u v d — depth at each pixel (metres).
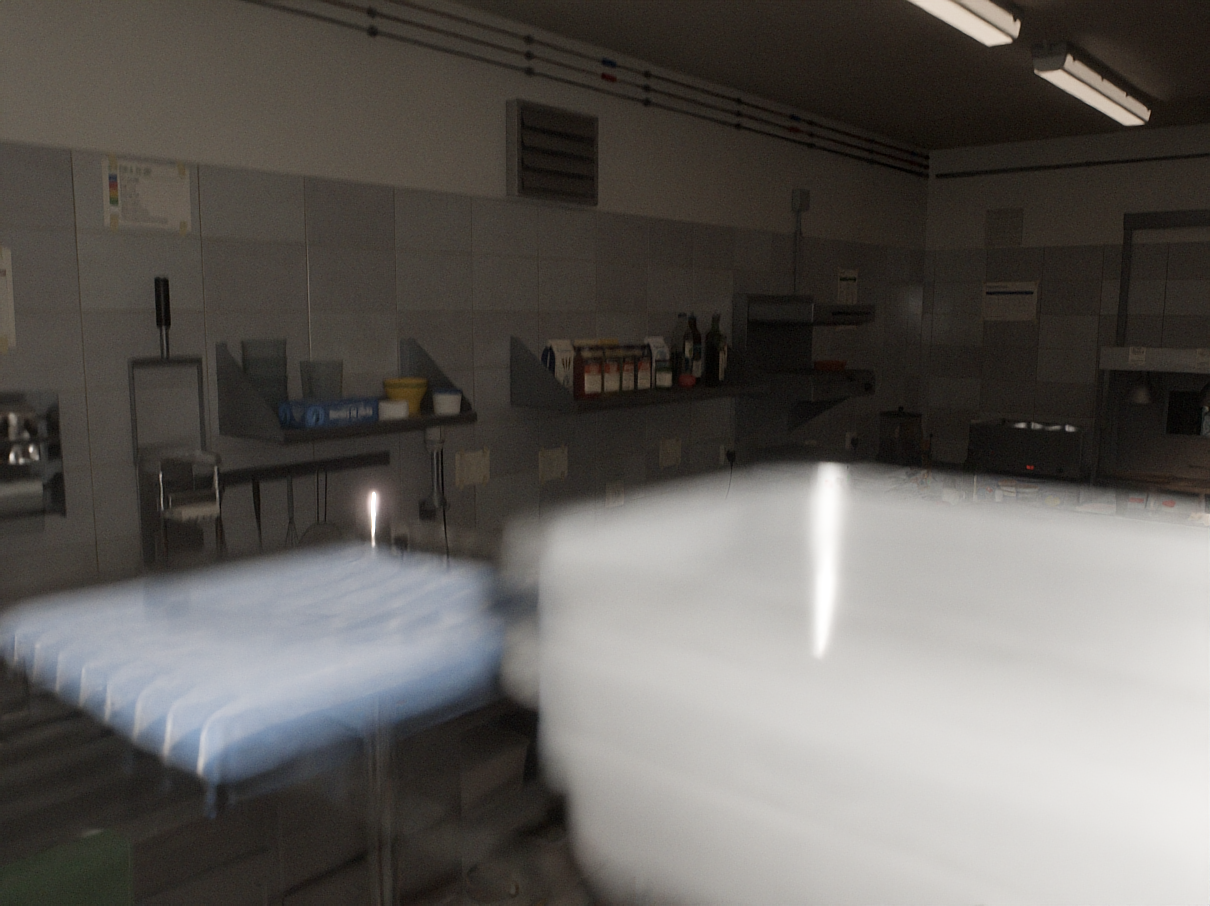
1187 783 0.158
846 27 3.244
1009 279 5.483
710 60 3.687
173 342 2.449
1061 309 5.325
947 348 5.747
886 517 0.355
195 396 2.505
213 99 2.466
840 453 4.346
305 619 0.466
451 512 3.194
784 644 0.204
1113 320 5.166
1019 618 0.322
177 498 2.344
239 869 1.952
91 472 2.331
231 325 2.561
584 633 0.240
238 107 2.518
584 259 3.559
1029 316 5.434
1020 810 0.176
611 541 0.297
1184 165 4.884
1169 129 4.909
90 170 2.262
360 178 2.815
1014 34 3.009
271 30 2.565
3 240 2.140
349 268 2.815
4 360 2.164
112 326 2.333
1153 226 4.954
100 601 0.476
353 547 0.714
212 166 2.481
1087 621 0.309
